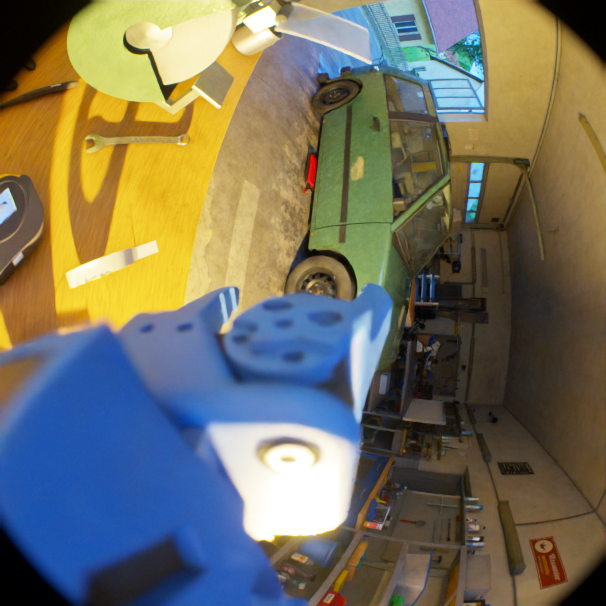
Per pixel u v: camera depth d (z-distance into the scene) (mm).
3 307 110
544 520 1288
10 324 119
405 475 3516
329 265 1966
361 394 63
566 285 3123
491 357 7096
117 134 198
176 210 306
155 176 265
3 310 110
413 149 2189
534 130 2780
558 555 665
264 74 1588
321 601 805
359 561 1243
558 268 3437
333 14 2822
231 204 1540
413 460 3567
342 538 1640
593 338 2147
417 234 5804
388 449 3878
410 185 2829
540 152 3209
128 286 255
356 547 1356
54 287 168
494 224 7072
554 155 2650
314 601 774
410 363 4026
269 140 1800
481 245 7595
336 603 865
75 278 156
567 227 2854
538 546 954
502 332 7013
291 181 2141
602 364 1822
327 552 1317
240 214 1626
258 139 1682
